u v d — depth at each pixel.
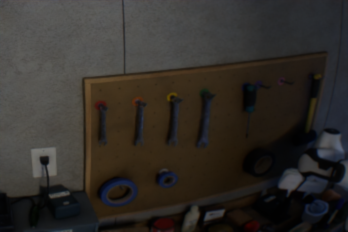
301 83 1.166
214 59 1.137
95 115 1.130
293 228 0.977
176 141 1.128
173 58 1.126
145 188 1.219
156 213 1.288
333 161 0.731
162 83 1.118
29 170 1.192
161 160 1.192
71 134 1.167
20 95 1.123
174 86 1.124
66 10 1.069
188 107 1.147
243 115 1.175
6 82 1.111
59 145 1.175
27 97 1.126
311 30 1.141
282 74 1.148
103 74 1.123
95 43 1.098
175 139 1.126
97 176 1.189
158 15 1.089
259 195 1.303
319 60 1.149
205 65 1.140
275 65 1.136
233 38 1.124
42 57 1.098
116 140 1.157
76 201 1.067
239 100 1.157
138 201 1.233
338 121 1.271
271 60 1.127
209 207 1.227
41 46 1.090
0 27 1.069
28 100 1.129
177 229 1.261
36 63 1.102
